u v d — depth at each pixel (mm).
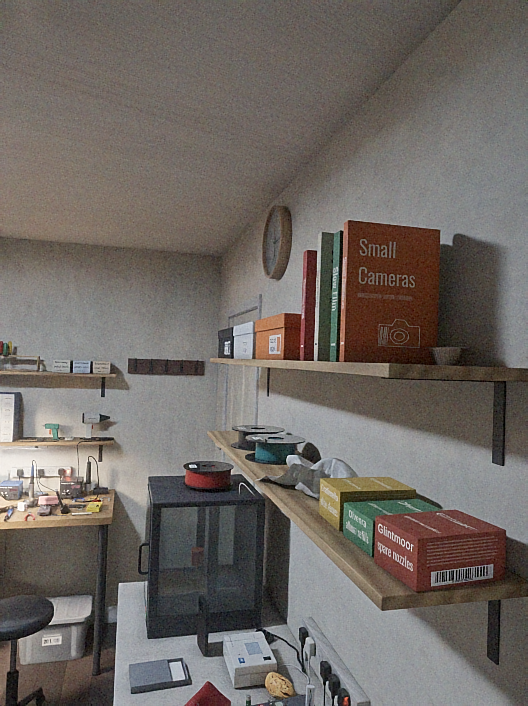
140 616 1876
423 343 964
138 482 3378
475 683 875
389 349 947
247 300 2641
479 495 884
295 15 1050
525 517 782
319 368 959
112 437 3324
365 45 1140
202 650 1651
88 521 2729
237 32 1111
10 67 1280
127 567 3355
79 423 3289
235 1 1015
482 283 899
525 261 803
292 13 1044
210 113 1483
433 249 971
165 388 3430
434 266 971
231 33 1115
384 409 1222
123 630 1776
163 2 1025
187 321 3473
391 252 950
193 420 3476
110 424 3337
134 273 3387
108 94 1395
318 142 1652
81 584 3281
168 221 2681
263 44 1150
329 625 1488
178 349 3455
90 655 2943
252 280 2611
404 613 1101
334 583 1465
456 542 738
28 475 3175
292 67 1236
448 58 1025
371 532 843
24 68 1282
